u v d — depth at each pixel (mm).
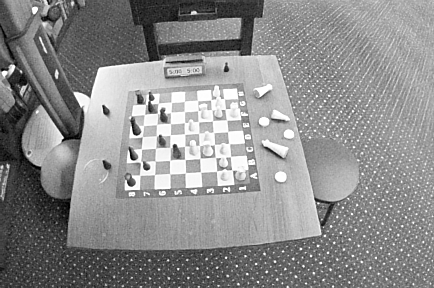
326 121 1959
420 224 1505
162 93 1125
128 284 1352
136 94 1059
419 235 1463
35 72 1103
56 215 1548
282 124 1046
